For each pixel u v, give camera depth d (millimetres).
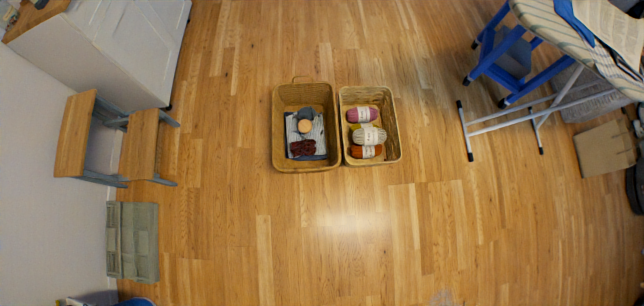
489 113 1224
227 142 1182
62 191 750
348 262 1034
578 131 1198
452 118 1213
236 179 1135
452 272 1005
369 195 1113
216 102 1240
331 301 986
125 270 948
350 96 1146
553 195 1086
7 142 484
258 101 1239
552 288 932
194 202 1105
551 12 347
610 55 329
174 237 1058
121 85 864
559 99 743
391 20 1388
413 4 1435
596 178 1101
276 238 1064
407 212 1089
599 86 864
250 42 1341
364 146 1086
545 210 1064
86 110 736
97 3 572
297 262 1036
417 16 1405
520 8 343
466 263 1013
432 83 1269
